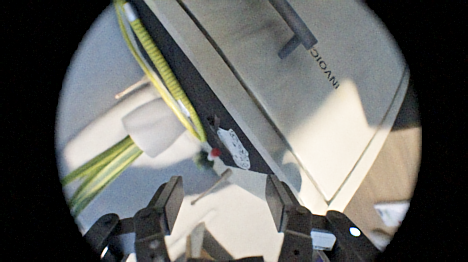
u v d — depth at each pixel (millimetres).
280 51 153
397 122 327
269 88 151
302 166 157
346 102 183
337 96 179
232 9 150
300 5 182
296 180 147
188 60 149
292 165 148
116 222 69
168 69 214
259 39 155
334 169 164
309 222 75
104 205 567
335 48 190
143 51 307
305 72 168
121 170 423
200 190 690
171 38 148
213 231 683
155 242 56
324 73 176
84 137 573
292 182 145
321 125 166
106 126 606
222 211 706
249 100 142
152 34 187
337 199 159
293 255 54
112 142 607
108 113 613
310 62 172
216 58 138
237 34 148
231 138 194
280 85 156
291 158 148
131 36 317
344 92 183
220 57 139
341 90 181
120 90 564
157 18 143
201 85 165
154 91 659
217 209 701
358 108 188
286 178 145
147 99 668
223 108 157
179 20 132
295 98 159
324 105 171
